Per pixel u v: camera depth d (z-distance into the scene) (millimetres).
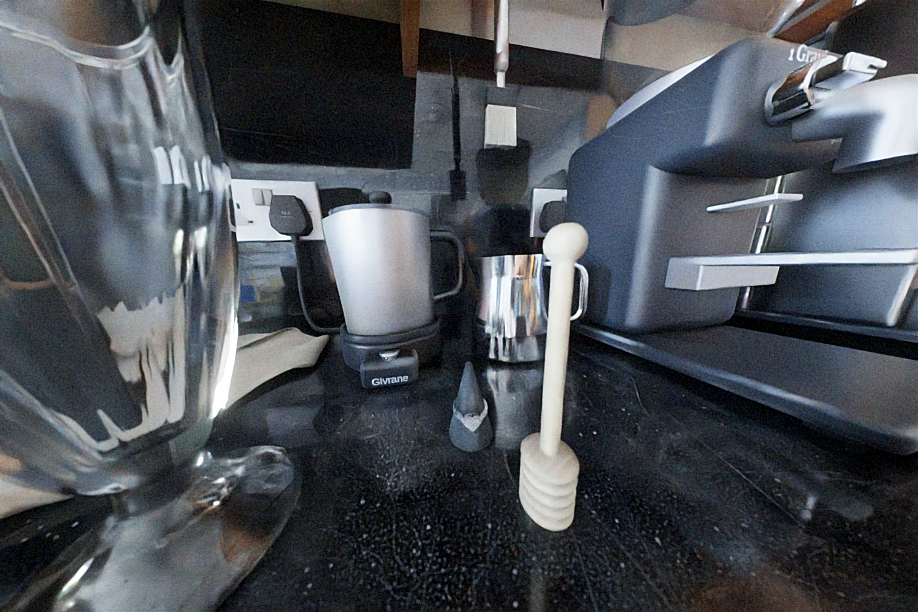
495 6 228
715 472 95
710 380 146
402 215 177
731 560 67
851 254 108
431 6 320
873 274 209
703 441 110
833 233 227
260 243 322
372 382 166
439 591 63
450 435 117
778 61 128
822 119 130
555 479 71
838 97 125
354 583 66
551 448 76
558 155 386
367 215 168
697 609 58
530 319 192
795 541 71
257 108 289
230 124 287
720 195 181
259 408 152
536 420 130
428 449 112
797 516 78
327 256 344
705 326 228
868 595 59
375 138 324
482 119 349
